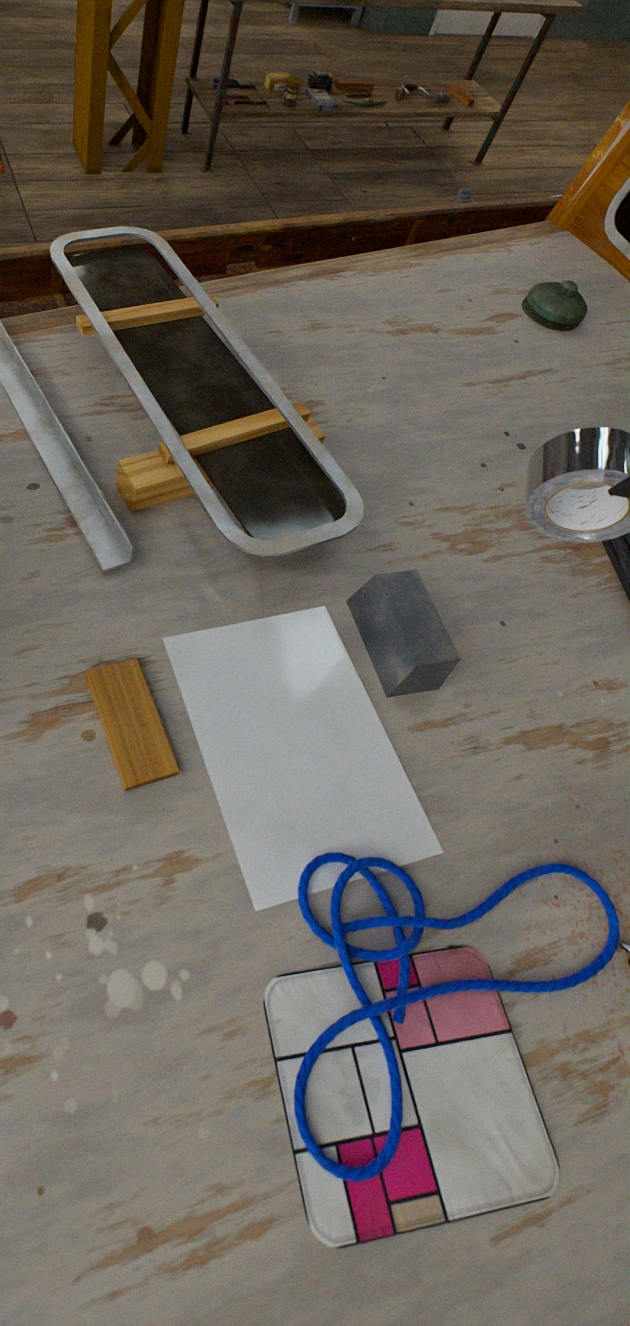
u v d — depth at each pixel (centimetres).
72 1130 65.6
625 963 79.7
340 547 106.9
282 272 148.3
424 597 93.7
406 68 472.1
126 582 98.7
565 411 131.0
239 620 97.7
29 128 368.9
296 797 85.1
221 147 383.6
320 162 388.6
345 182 380.4
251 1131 67.3
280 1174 65.8
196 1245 62.4
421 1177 66.8
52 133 369.0
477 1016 74.8
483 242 164.4
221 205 352.5
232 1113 67.8
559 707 96.7
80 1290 60.0
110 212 336.8
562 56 519.7
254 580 101.6
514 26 521.2
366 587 96.8
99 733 86.4
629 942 81.1
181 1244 62.3
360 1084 70.2
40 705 87.4
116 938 74.6
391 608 92.1
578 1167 69.0
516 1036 74.5
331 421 121.6
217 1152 66.1
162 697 90.1
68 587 97.0
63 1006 70.8
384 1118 69.0
